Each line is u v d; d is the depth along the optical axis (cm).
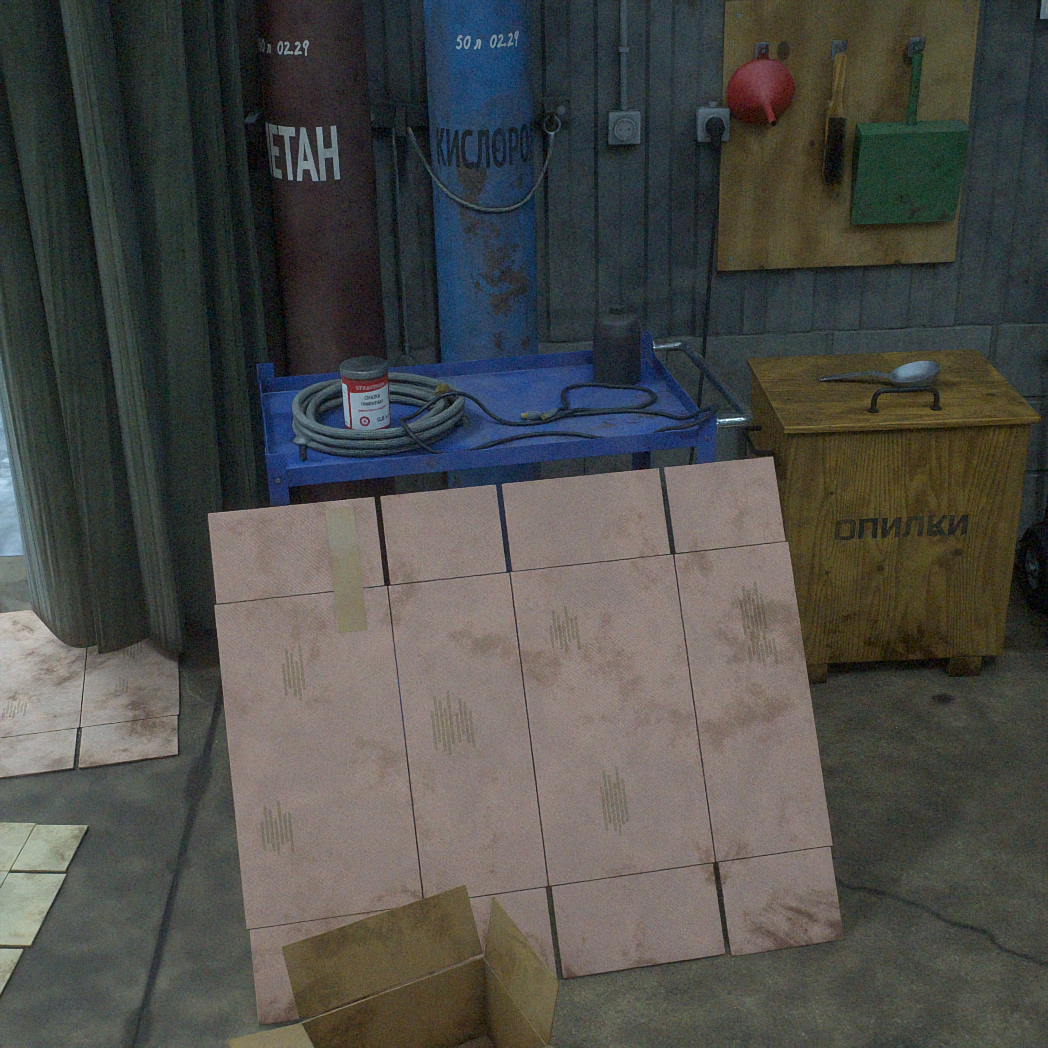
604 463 379.6
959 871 278.1
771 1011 247.7
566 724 260.8
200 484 338.9
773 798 264.1
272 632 255.9
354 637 257.7
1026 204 357.2
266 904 249.7
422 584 260.6
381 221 351.6
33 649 358.1
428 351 364.8
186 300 320.0
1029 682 335.3
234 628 255.1
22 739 324.1
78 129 302.4
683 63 339.7
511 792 257.8
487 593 262.0
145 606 348.5
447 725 257.8
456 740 257.8
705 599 267.3
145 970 260.2
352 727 255.6
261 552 257.6
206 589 350.4
